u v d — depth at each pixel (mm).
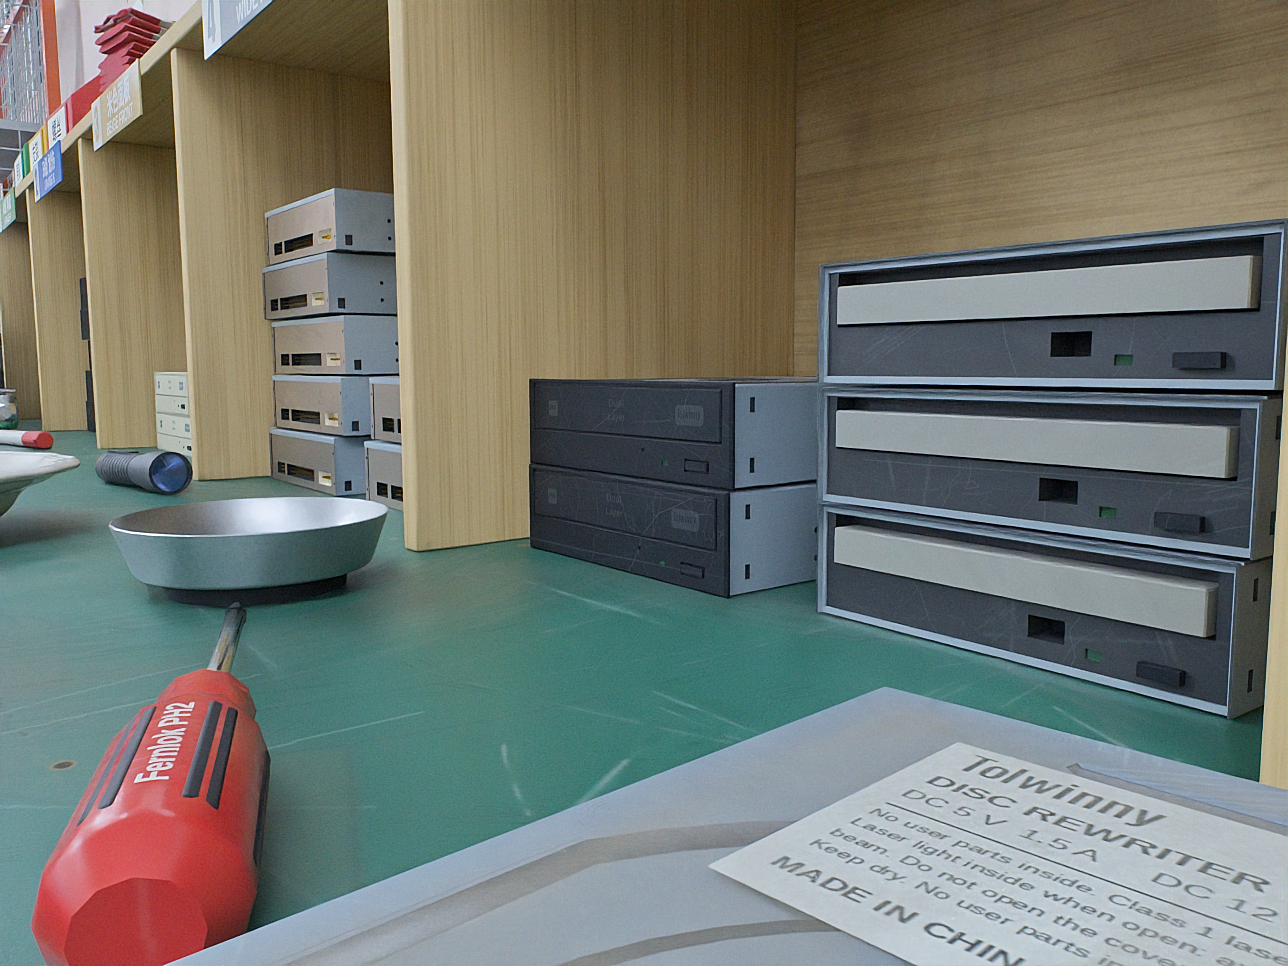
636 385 446
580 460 481
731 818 117
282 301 787
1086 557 305
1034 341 297
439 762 240
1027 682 297
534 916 97
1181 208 459
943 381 321
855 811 117
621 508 453
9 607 396
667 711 274
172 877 142
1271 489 258
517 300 527
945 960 88
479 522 524
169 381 1071
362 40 768
